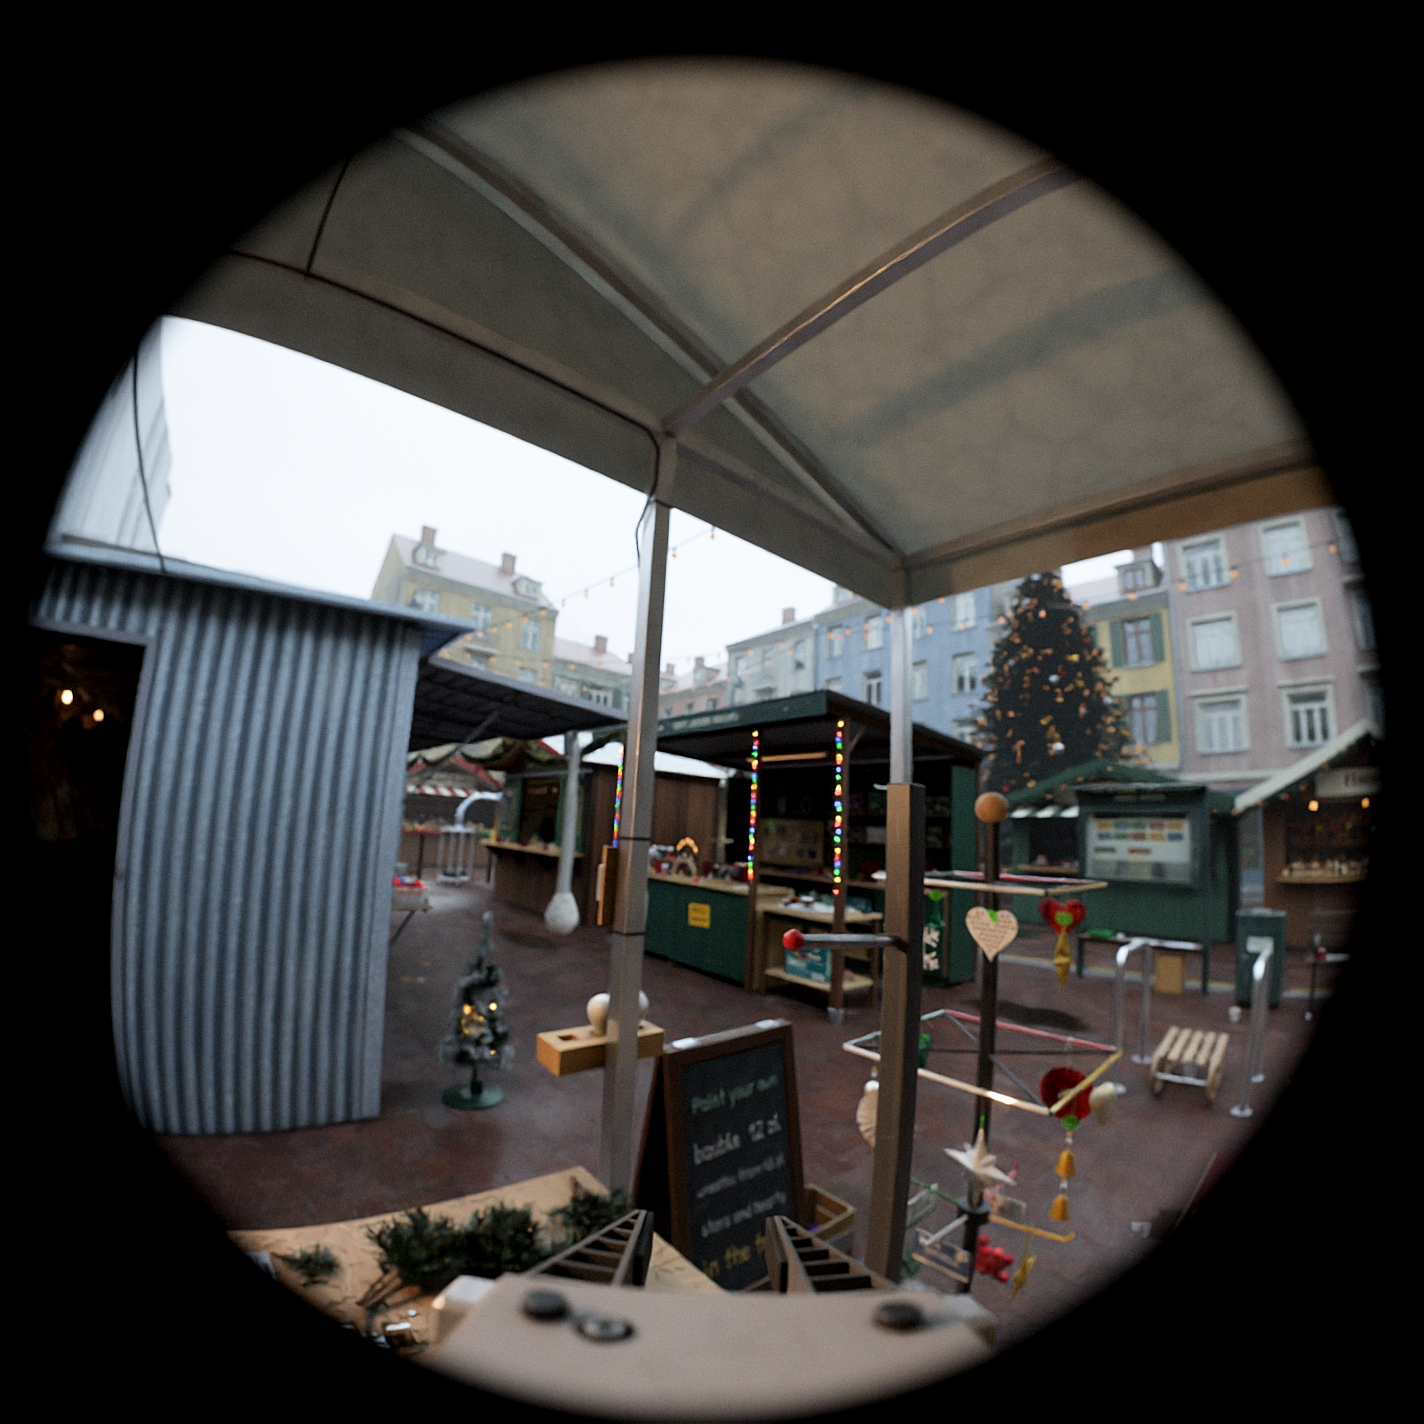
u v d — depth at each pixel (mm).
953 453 1489
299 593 2314
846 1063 3542
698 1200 1372
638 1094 2987
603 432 1311
